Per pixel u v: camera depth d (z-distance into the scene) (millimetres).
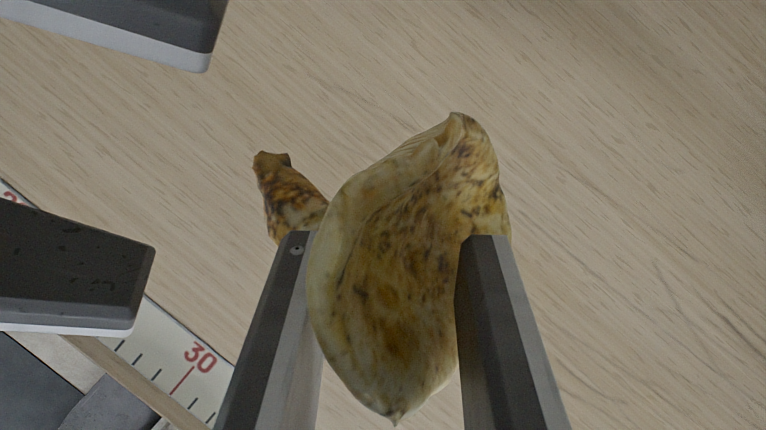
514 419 63
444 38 212
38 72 207
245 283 216
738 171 220
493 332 76
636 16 214
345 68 211
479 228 117
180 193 212
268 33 209
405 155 86
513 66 214
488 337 76
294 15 209
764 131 219
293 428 71
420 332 99
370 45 211
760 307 224
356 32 210
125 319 103
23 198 209
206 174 212
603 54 215
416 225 103
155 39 60
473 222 117
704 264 222
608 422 225
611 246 220
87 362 1078
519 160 216
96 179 211
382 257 93
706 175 219
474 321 81
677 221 220
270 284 86
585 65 215
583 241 220
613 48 214
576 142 217
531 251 219
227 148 212
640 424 226
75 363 1078
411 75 212
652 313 223
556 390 67
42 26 56
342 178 214
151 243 213
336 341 76
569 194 218
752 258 223
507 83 214
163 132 210
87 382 1081
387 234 95
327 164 214
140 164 211
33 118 208
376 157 214
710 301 223
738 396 227
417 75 212
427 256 107
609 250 220
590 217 219
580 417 225
